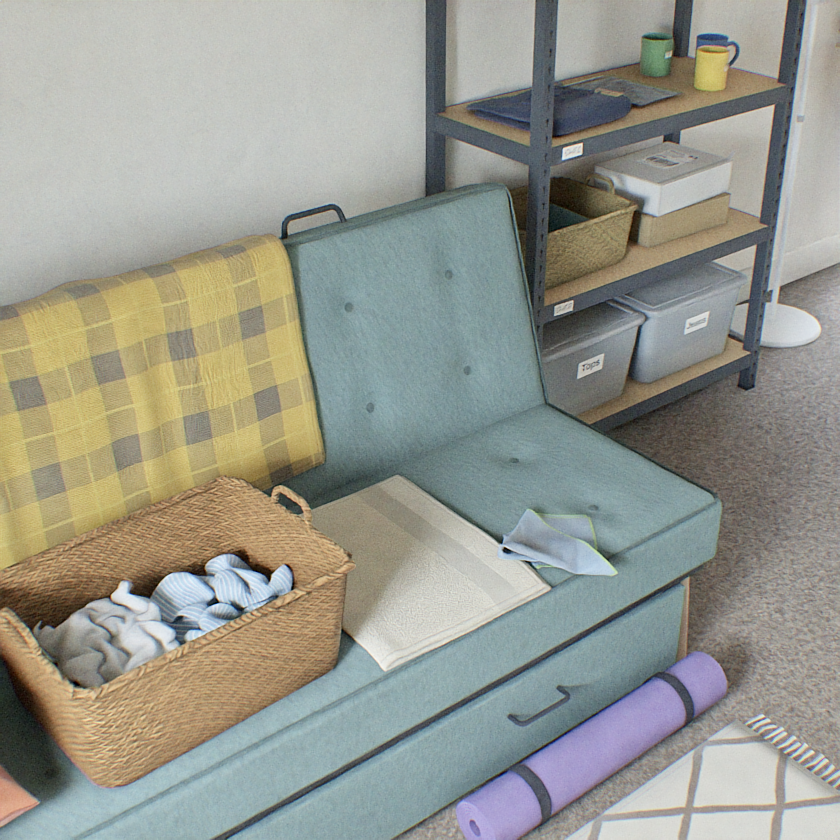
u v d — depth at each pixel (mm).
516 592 2140
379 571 2178
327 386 2391
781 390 3658
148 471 2180
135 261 2714
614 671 2418
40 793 1755
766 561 2935
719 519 2428
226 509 2103
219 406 2250
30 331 2029
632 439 3420
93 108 2519
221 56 2654
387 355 2466
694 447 3382
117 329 2113
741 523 3071
